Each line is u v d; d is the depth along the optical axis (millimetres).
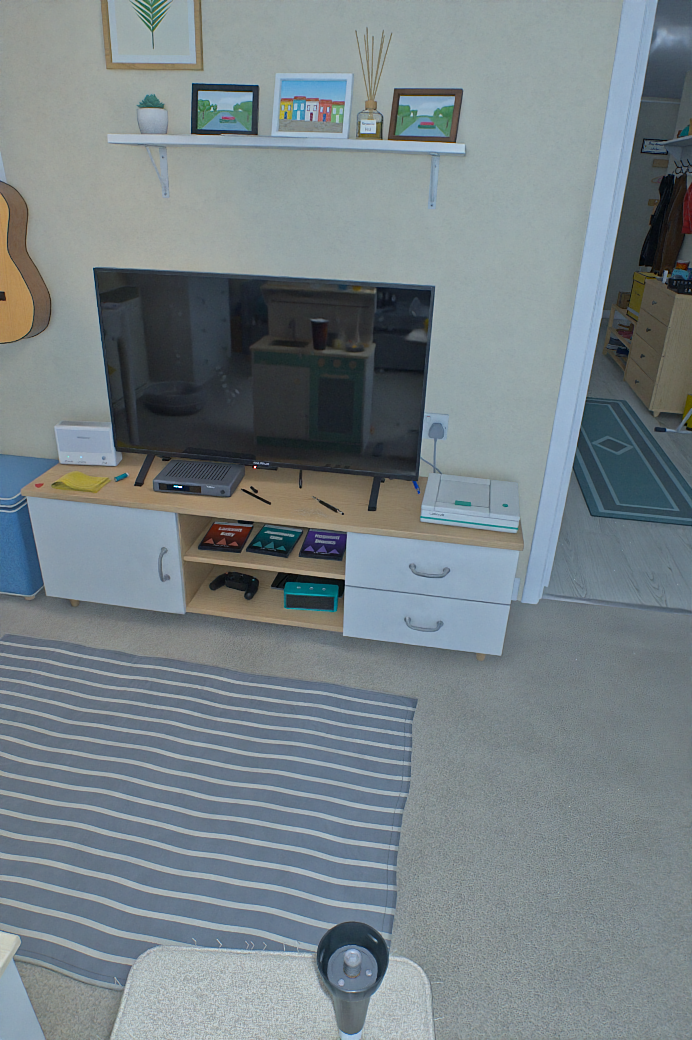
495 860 1444
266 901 1334
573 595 2417
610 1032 1135
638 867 1436
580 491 3256
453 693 1927
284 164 1863
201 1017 591
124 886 1346
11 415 2366
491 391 2059
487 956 1255
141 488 2007
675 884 1400
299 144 1674
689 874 1422
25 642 2032
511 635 2187
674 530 2918
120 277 1854
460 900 1358
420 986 626
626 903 1359
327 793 1585
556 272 1878
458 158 1789
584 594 2426
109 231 2022
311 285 1784
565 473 2164
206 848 1437
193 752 1679
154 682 1906
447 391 2081
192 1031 580
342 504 1963
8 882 1337
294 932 1279
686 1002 1181
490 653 1977
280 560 2031
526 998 1186
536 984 1209
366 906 1328
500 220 1841
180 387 1974
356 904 1333
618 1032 1135
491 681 1980
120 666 1956
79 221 2022
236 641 2102
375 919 1304
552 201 1799
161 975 623
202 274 1813
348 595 1965
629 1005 1177
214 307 1851
